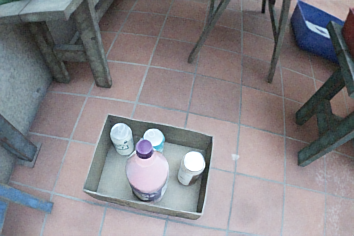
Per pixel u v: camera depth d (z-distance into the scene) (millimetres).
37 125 775
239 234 701
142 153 389
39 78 749
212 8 716
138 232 686
